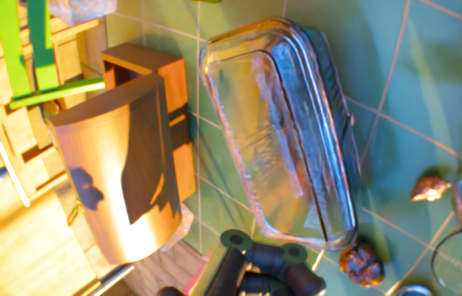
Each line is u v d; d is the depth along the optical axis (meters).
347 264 0.300
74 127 0.259
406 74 0.209
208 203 0.475
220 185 0.432
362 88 0.240
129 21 0.396
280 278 0.131
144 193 0.341
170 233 0.409
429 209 0.242
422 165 0.232
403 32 0.195
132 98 0.287
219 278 0.110
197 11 0.313
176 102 0.380
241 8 0.278
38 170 2.394
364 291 0.343
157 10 0.351
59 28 1.965
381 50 0.214
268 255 0.128
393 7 0.191
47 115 2.027
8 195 2.213
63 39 2.039
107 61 0.404
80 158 0.277
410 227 0.264
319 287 0.118
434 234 0.248
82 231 3.097
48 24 0.688
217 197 0.451
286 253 0.129
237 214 0.439
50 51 0.742
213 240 0.522
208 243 0.539
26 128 2.140
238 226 0.452
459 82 0.182
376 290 0.329
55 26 1.930
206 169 0.436
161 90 0.318
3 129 1.600
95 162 0.286
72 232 3.021
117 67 0.421
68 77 2.235
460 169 0.208
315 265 0.381
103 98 0.289
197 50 0.341
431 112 0.208
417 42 0.191
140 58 0.366
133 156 0.309
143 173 0.328
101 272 3.648
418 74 0.202
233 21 0.291
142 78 0.320
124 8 0.390
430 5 0.171
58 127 0.254
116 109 0.272
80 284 3.452
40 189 2.028
